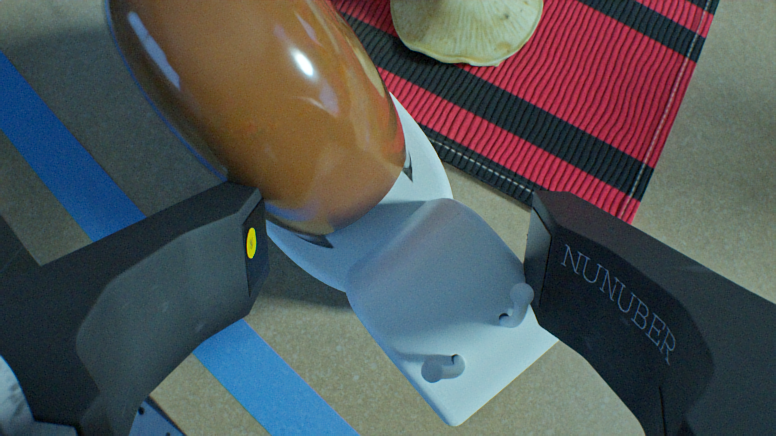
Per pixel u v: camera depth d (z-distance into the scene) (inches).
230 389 7.41
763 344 2.44
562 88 7.92
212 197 4.29
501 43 7.79
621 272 3.40
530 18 7.75
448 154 7.78
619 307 3.44
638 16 8.11
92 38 8.59
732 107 7.94
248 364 7.47
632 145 7.71
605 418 7.14
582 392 7.23
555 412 7.19
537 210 4.51
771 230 7.54
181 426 7.34
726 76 8.04
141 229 3.65
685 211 7.65
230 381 7.43
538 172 7.68
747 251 7.50
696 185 7.72
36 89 8.46
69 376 2.15
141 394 3.32
